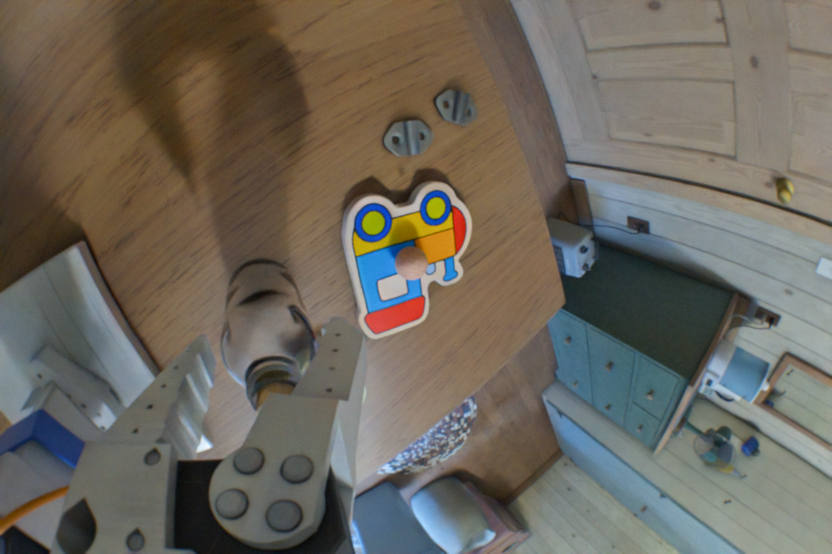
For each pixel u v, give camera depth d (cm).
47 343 10.0
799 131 35.7
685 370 77.9
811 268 46.4
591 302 121.2
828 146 28.3
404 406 25.1
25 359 9.2
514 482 240.1
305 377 8.5
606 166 112.5
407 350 23.1
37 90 7.2
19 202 8.4
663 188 92.0
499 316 26.6
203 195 13.9
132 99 10.5
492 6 90.9
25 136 7.6
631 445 133.1
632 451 130.2
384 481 149.1
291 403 6.3
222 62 12.1
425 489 164.9
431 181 19.1
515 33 98.6
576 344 134.8
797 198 44.6
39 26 5.8
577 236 116.4
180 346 15.4
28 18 5.0
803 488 44.2
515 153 21.8
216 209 14.4
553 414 190.3
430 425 27.6
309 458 5.1
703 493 87.6
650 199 102.1
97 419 11.3
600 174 116.5
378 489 146.0
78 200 10.5
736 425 99.0
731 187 66.5
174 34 10.4
